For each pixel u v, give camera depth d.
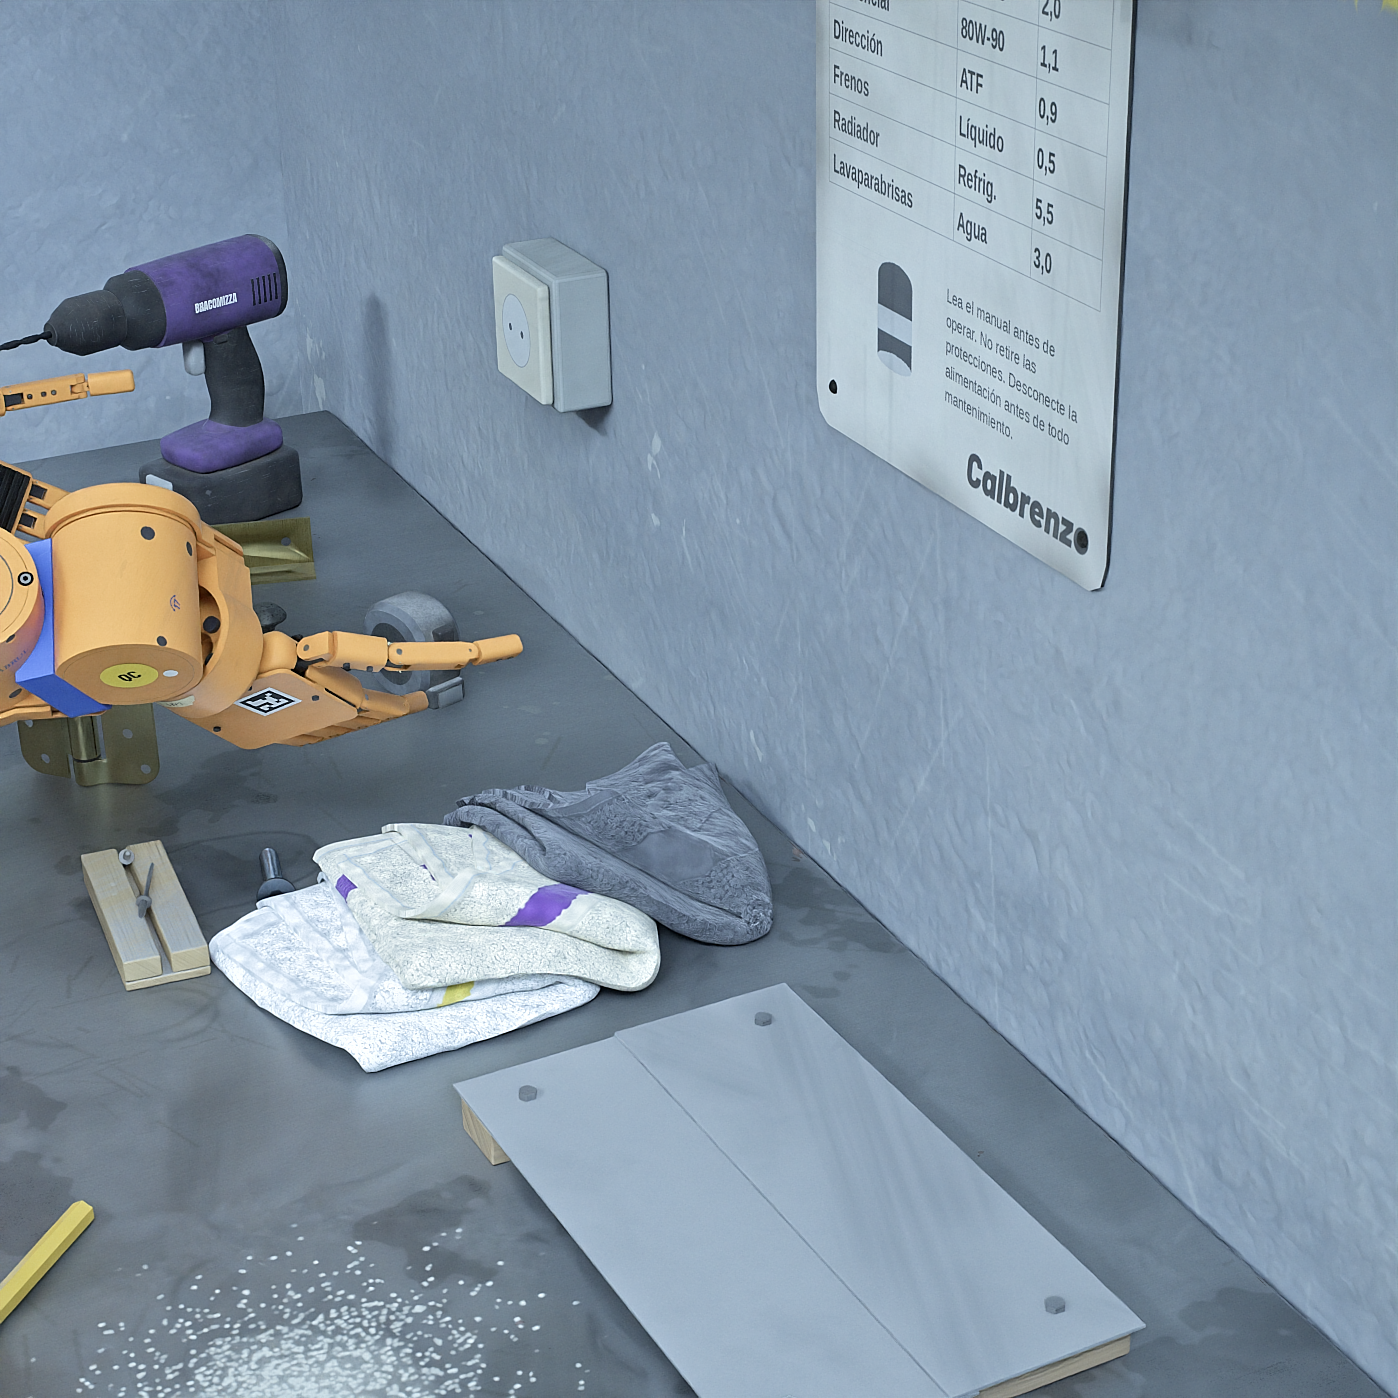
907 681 1.531
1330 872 1.195
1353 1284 1.243
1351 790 1.168
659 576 1.836
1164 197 1.205
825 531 1.588
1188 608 1.255
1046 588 1.369
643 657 1.893
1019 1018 1.491
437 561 2.131
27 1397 1.241
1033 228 1.305
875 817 1.605
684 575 1.796
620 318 1.806
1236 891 1.267
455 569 2.115
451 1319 1.286
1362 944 1.184
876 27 1.405
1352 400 1.113
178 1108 1.451
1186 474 1.234
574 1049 1.455
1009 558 1.398
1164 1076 1.361
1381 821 1.153
